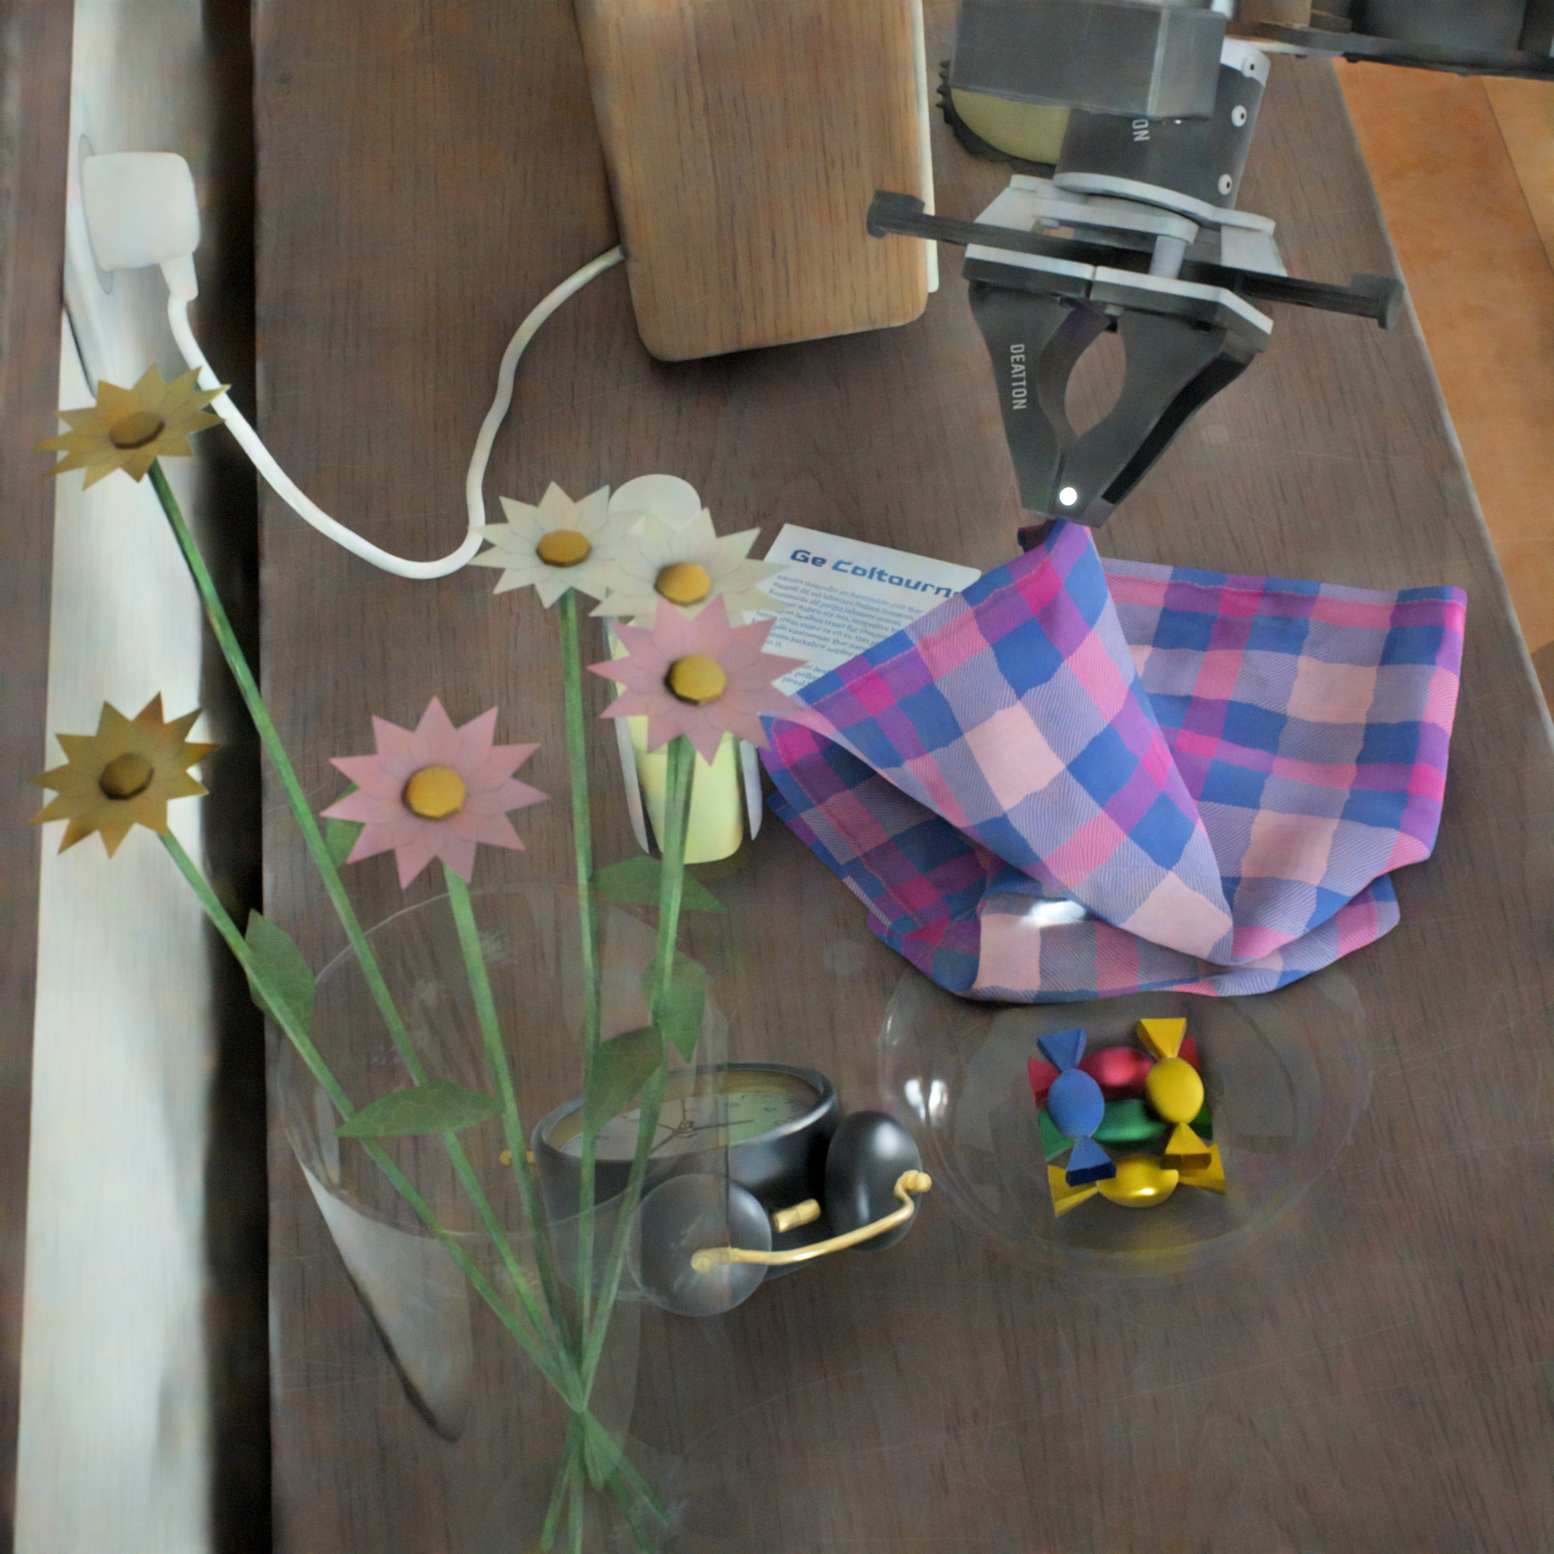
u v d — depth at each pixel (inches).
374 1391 44.21
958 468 53.99
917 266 54.62
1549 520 98.35
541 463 54.71
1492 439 100.54
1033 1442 43.09
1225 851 48.21
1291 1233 44.75
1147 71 41.48
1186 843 47.22
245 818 55.55
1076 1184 44.37
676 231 53.31
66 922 40.05
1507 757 49.53
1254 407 54.39
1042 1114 45.32
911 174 53.34
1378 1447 42.71
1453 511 52.67
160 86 56.69
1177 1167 44.38
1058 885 47.20
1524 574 97.10
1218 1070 46.44
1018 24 42.14
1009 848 47.28
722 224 53.35
